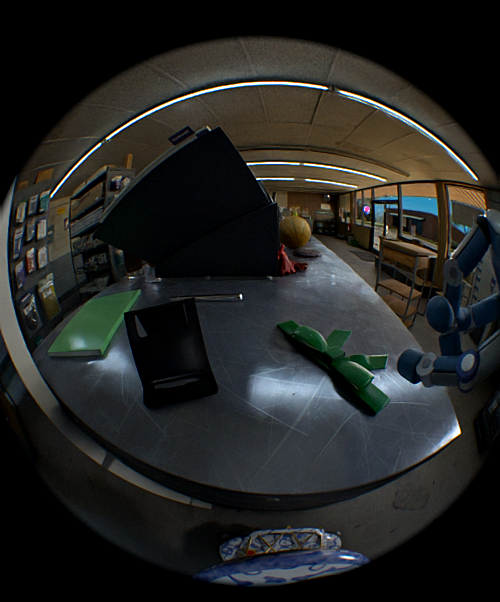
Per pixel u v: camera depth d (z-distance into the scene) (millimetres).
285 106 1149
